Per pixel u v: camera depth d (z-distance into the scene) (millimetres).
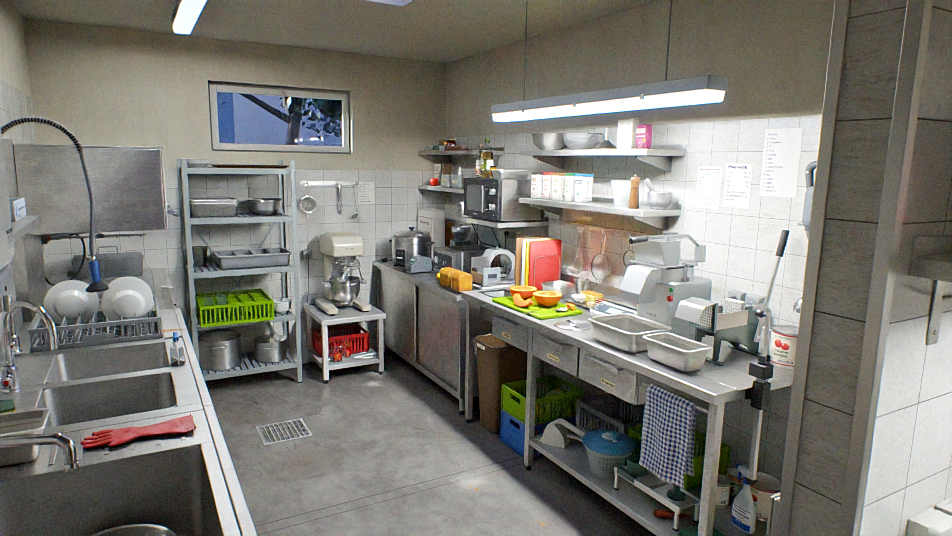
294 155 4925
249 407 4292
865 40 893
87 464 1658
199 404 2074
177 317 3150
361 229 5300
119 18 3906
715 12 2957
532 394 3396
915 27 833
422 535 2856
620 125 3347
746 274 2907
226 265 4426
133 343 2739
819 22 2522
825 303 972
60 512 1638
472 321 3974
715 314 2529
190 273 4265
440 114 5494
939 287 966
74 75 4134
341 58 4987
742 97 2860
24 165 2918
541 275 3985
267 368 4637
